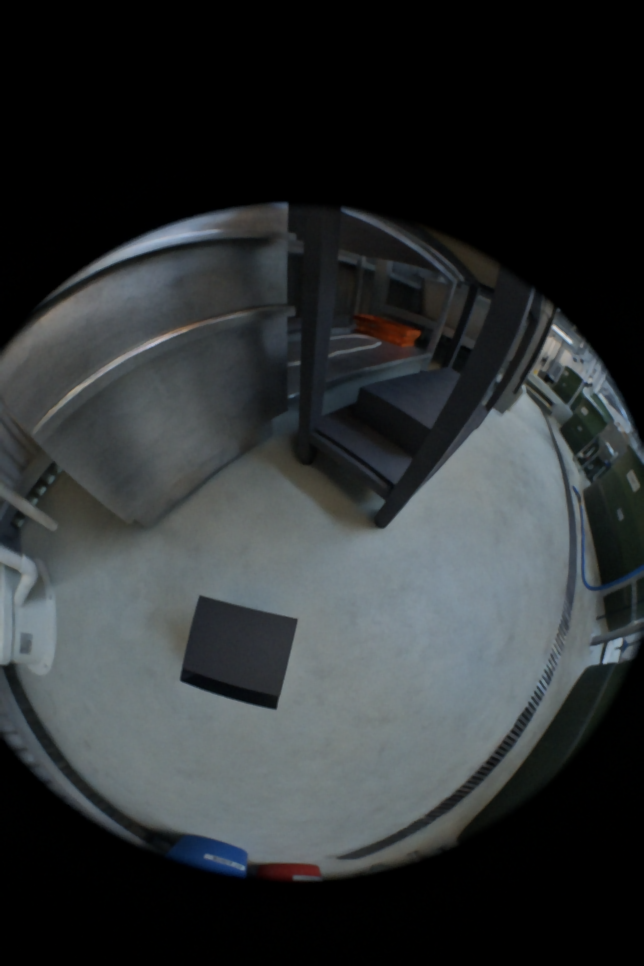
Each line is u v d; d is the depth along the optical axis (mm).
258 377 381
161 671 411
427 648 441
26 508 373
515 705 326
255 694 230
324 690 411
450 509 587
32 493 562
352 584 503
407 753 324
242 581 503
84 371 127
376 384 431
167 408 295
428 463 308
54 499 608
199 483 596
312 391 383
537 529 576
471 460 683
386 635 457
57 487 634
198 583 498
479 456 699
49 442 153
